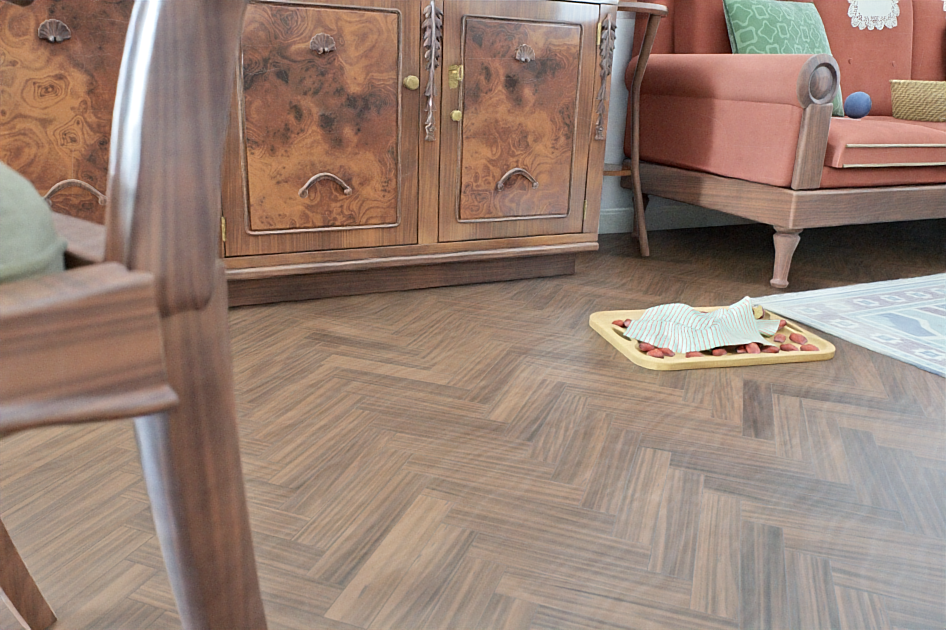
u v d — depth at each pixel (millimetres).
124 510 924
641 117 2422
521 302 1827
